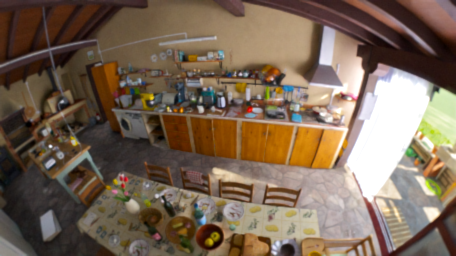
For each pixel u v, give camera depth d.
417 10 0.450
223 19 2.445
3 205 1.318
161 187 1.597
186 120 2.871
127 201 1.223
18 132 2.420
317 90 2.656
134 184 1.613
